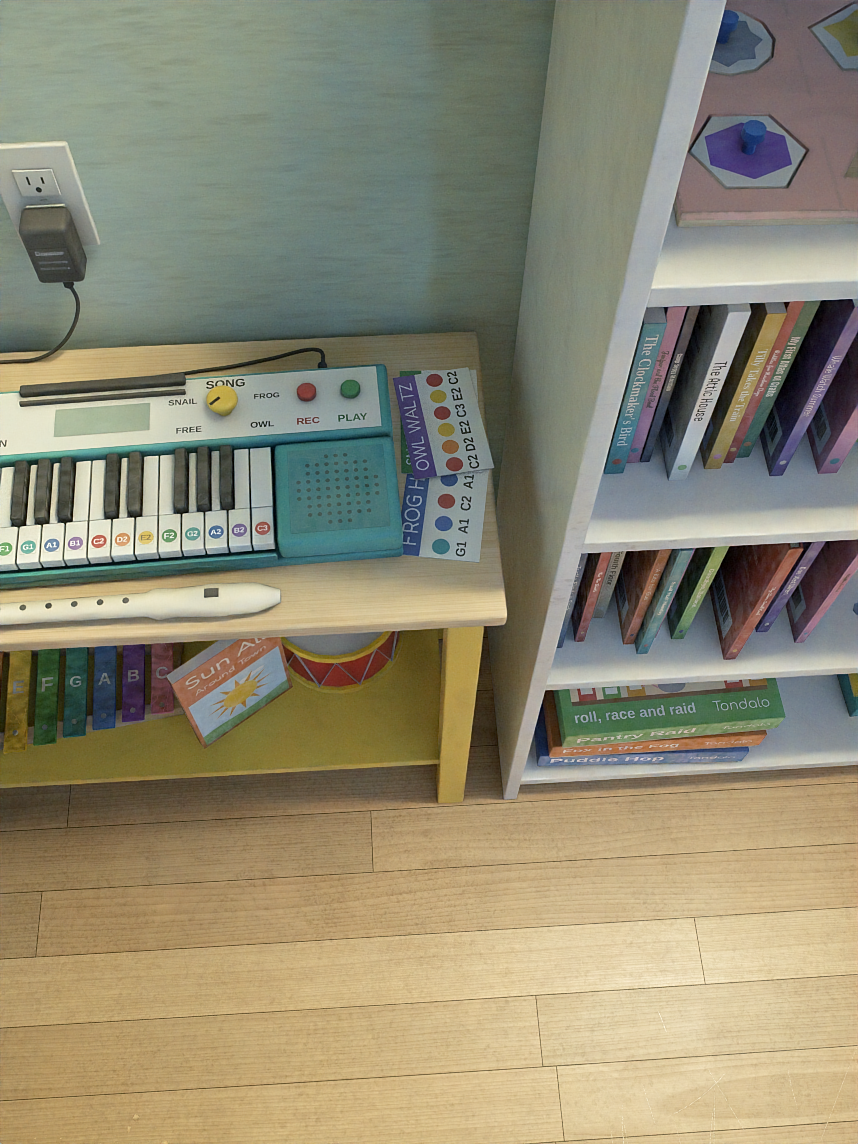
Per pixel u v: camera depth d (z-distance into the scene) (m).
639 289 0.641
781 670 1.183
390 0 0.818
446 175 0.966
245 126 0.908
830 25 0.742
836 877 1.476
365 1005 1.400
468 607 0.972
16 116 0.886
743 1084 1.357
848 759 1.480
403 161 0.950
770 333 0.792
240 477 0.988
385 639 1.355
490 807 1.520
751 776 1.541
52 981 1.412
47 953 1.428
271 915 1.451
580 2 0.714
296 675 1.430
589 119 0.706
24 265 1.030
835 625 1.208
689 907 1.457
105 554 0.951
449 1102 1.347
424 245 1.038
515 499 1.209
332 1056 1.371
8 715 1.388
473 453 1.044
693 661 1.188
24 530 0.962
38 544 0.955
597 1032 1.385
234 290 1.075
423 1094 1.352
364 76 0.874
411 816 1.514
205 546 0.956
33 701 1.425
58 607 0.945
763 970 1.420
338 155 0.940
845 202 0.664
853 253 0.660
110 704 1.396
